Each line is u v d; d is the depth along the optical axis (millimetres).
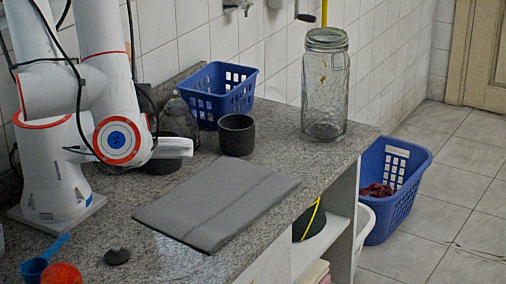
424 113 3907
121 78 1206
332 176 1676
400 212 2933
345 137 1832
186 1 1988
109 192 1625
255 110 1976
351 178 1955
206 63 2104
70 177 1487
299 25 2583
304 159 1739
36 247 1451
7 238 1479
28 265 1361
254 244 1447
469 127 3758
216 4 2113
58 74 1180
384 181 3311
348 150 1774
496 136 3668
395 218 2908
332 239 1936
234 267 1384
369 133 1849
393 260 2806
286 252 1621
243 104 1975
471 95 3919
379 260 2807
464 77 3896
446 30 3846
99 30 1436
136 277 1363
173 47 1988
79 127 1188
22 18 1230
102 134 1184
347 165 1739
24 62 1186
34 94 1159
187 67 2067
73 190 1498
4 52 1197
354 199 1978
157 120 1297
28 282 1332
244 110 1940
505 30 3680
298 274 1802
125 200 1595
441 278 2707
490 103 3879
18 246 1454
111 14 1443
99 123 1186
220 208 1551
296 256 1865
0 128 1544
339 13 2842
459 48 3832
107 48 1447
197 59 2099
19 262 1409
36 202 1483
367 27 3116
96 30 1435
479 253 2835
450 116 3871
